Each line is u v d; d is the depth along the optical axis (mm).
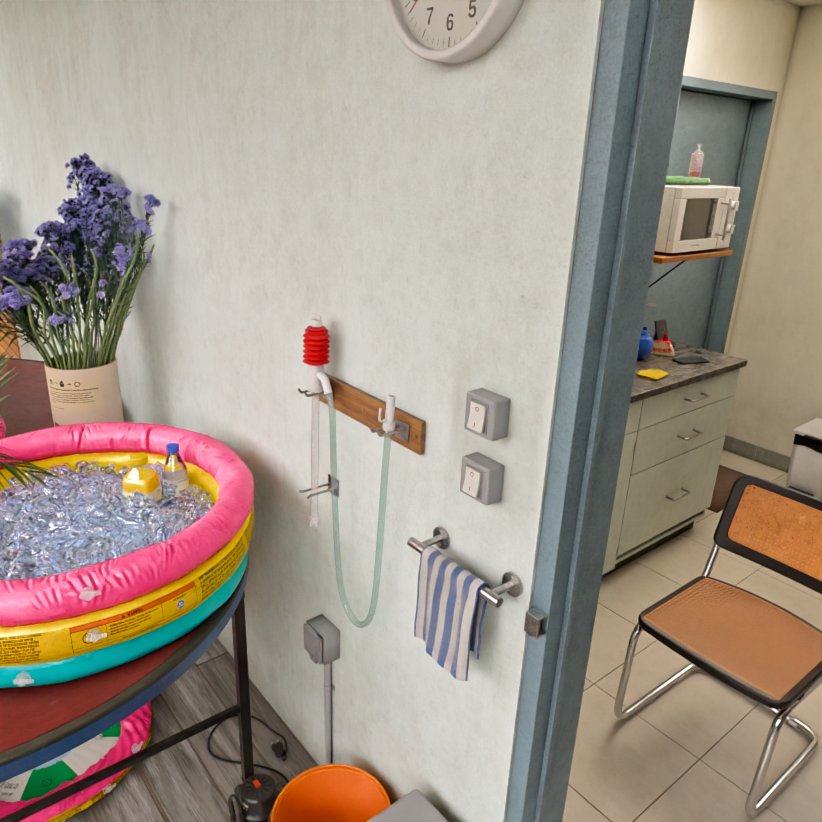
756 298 4097
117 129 2341
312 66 1393
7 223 4118
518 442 1148
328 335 1495
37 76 2983
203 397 2209
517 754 1322
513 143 1033
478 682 1364
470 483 1195
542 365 1074
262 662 2262
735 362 3067
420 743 1583
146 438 1930
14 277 2220
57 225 2350
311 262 1542
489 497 1182
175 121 1961
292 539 1901
